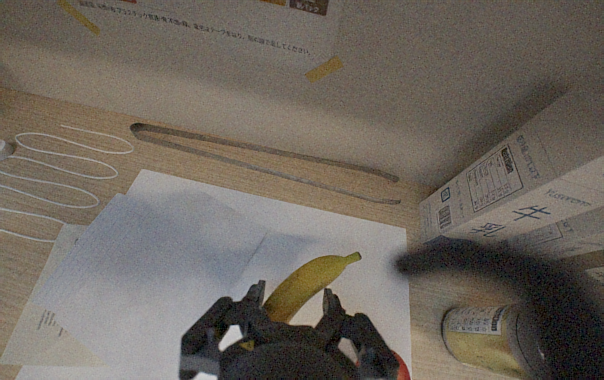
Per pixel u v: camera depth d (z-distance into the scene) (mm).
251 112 325
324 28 214
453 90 244
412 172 378
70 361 209
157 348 227
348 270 302
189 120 362
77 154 322
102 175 313
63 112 355
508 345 191
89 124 351
